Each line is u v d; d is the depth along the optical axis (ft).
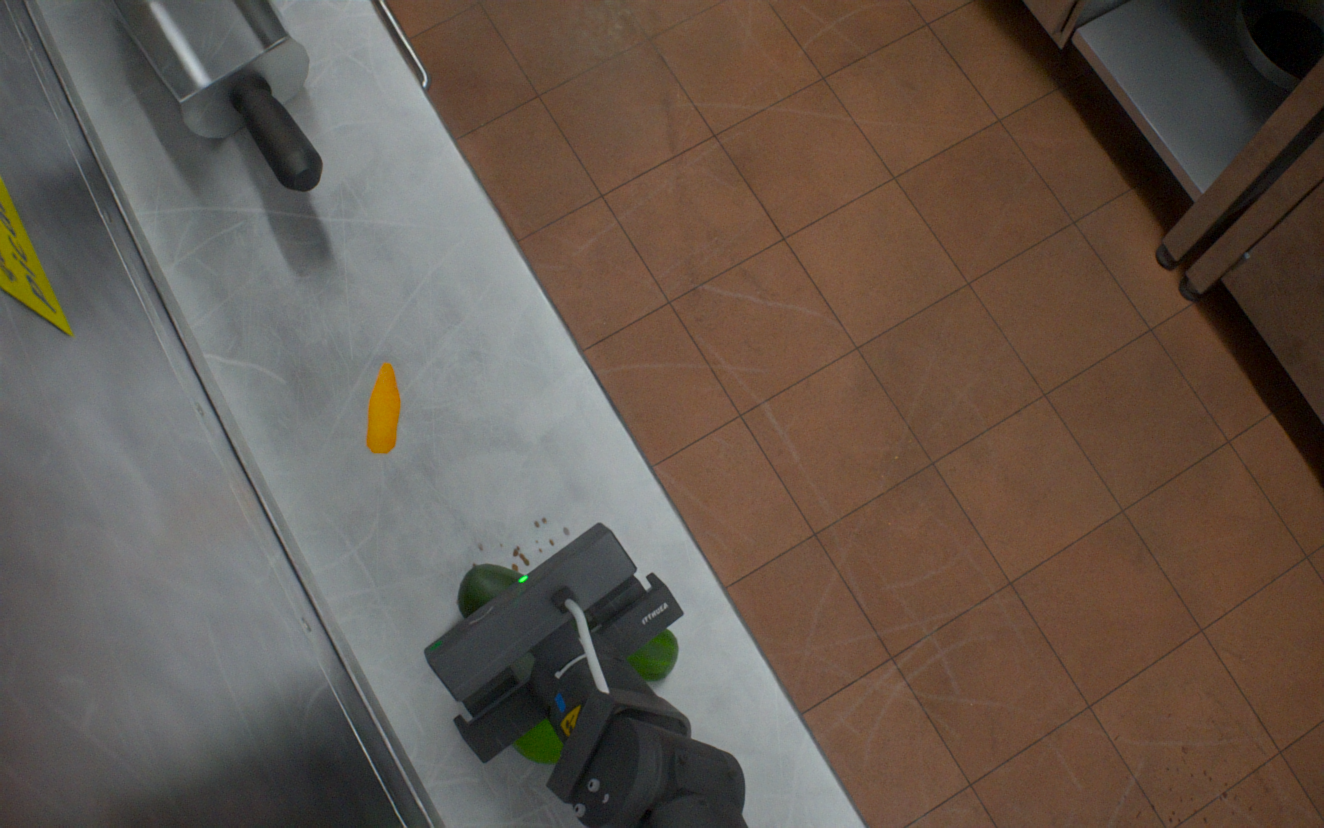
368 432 2.943
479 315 3.028
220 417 2.323
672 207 6.315
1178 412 6.019
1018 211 6.301
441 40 6.581
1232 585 5.794
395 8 6.638
